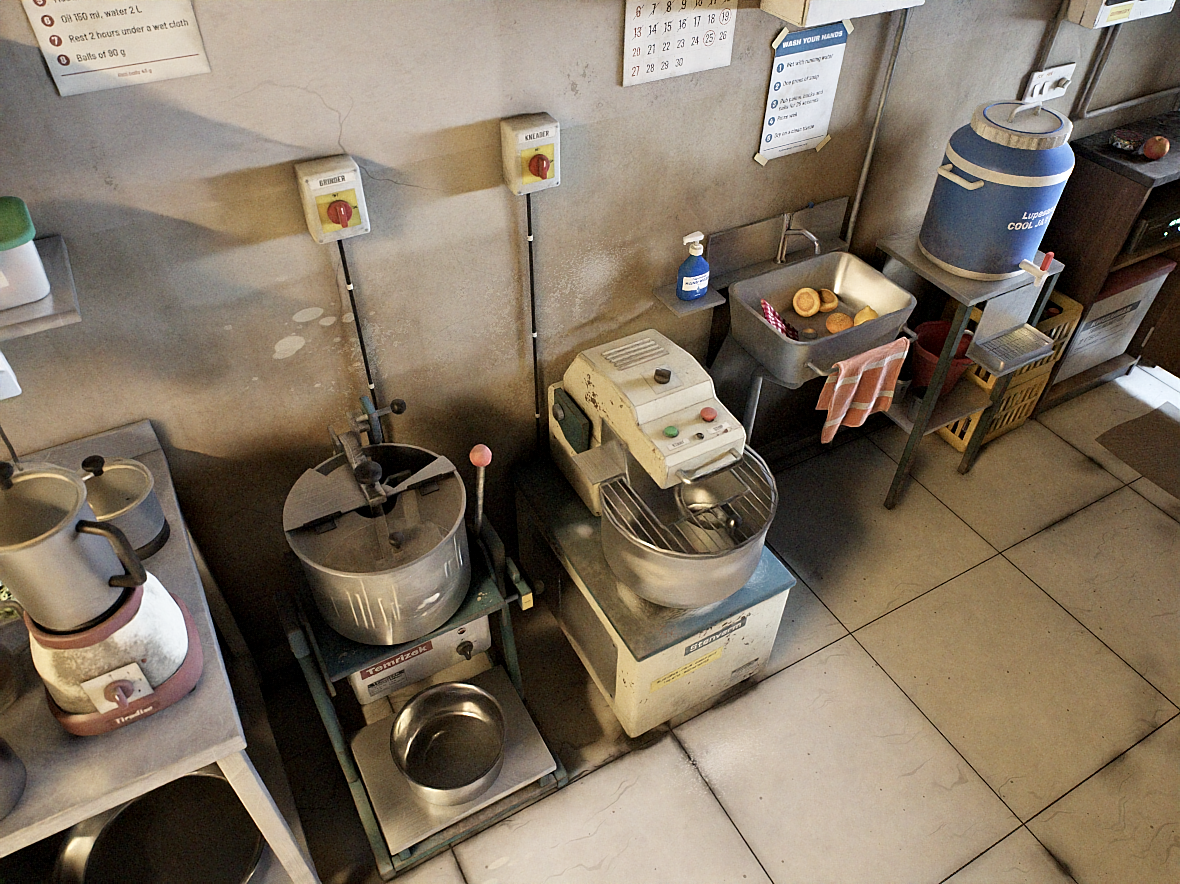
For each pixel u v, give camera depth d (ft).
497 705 6.117
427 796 5.858
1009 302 7.315
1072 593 8.085
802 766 6.811
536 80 5.159
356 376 5.864
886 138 7.023
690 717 7.109
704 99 5.866
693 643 6.136
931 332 8.616
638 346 5.933
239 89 4.375
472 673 7.385
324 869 6.201
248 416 5.631
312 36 4.390
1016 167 6.523
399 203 5.216
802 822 6.488
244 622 6.820
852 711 7.166
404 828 5.842
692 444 5.397
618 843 6.359
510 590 8.032
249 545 6.338
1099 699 7.274
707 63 5.675
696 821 6.484
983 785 6.715
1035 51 7.271
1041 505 8.905
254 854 5.657
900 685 7.350
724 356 7.763
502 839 6.370
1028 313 7.612
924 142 7.292
